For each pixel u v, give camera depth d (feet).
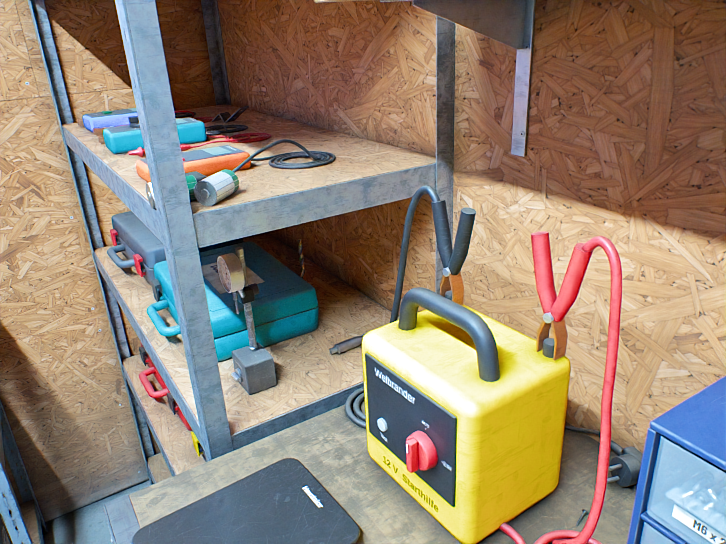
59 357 5.551
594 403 2.600
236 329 3.384
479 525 2.077
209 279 3.797
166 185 2.256
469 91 2.767
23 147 4.849
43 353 5.461
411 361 2.124
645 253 2.195
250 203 2.477
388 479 2.486
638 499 1.803
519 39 2.394
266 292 3.573
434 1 2.123
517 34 2.380
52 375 5.569
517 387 1.966
